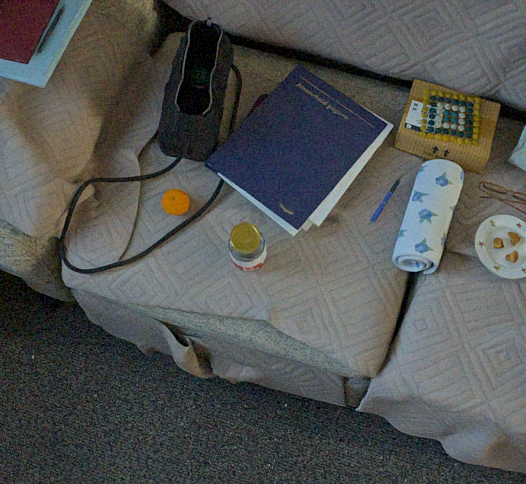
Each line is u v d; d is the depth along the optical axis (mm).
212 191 1672
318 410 1946
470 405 1518
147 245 1627
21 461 1896
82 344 2022
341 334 1552
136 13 1784
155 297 1602
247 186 1624
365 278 1594
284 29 1754
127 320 1749
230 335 1606
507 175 1688
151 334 1772
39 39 1599
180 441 1917
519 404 1501
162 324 1714
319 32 1732
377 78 2228
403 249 1560
